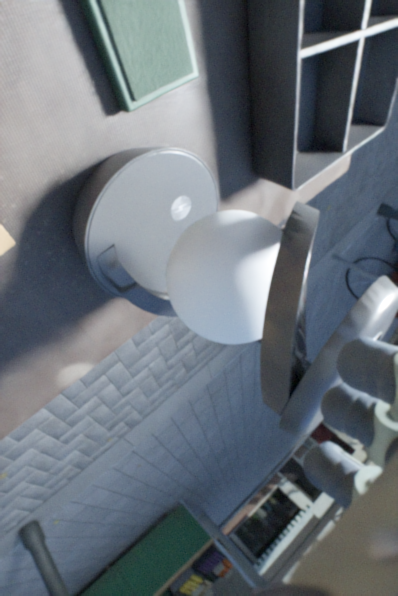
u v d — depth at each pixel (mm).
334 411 73
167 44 188
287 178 311
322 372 114
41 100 171
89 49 172
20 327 249
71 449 1762
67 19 155
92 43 171
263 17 215
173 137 252
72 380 327
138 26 169
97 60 178
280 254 133
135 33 171
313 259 2751
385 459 60
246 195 361
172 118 240
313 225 141
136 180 209
